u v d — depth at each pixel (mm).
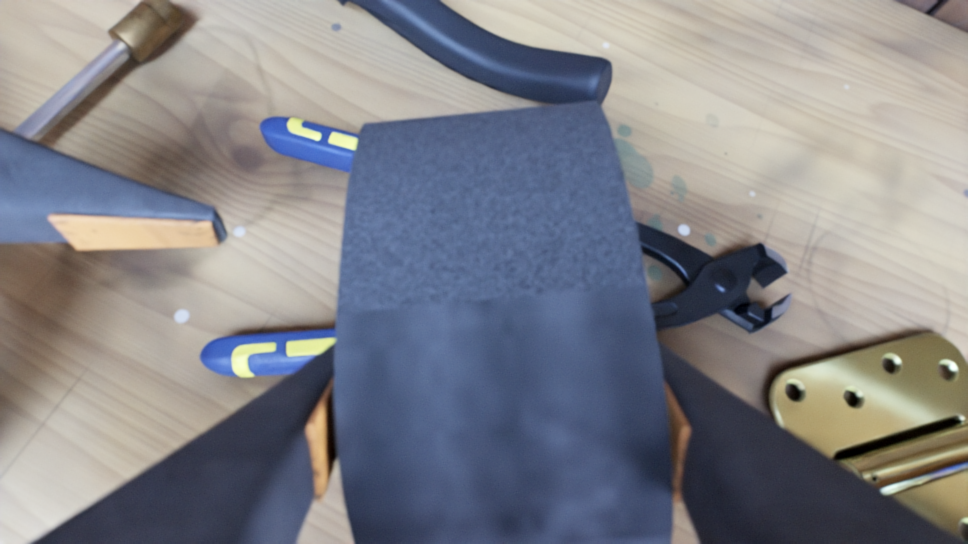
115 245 137
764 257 275
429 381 102
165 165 284
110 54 283
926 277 305
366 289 109
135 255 267
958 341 293
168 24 309
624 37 342
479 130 133
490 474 101
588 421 99
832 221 311
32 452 234
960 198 325
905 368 273
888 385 270
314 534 234
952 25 376
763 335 284
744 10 360
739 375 275
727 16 356
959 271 308
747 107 333
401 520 103
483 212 115
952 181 329
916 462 249
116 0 316
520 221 113
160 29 293
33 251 263
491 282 108
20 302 255
